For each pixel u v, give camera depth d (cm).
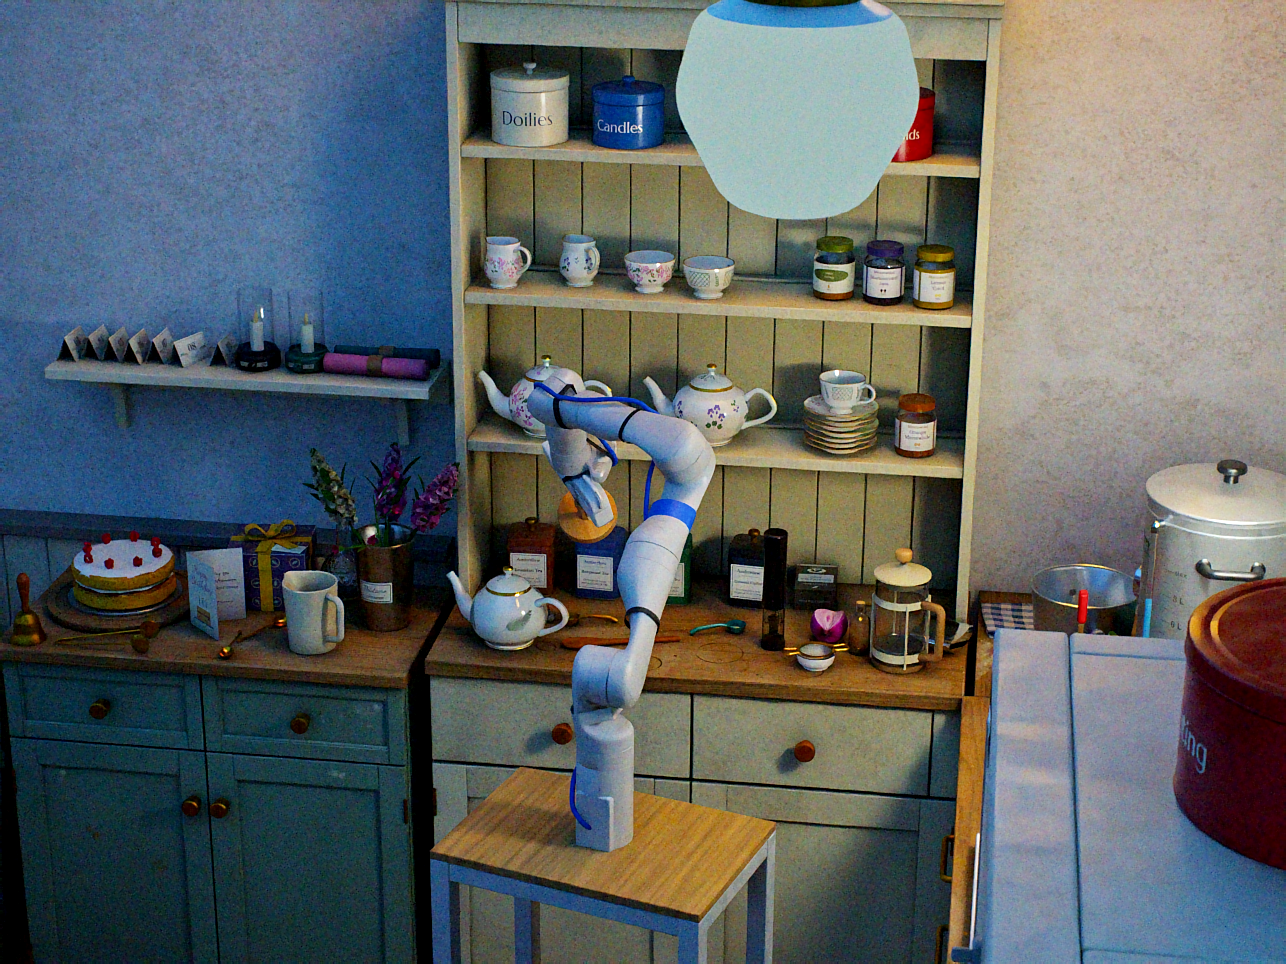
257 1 453.2
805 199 218.2
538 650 446.1
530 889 379.3
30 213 474.8
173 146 465.7
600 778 381.0
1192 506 369.8
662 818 395.3
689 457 393.8
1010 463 464.1
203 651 451.6
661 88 433.3
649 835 390.0
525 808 398.1
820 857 447.2
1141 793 191.9
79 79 463.6
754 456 447.4
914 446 445.6
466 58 435.3
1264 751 178.9
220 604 463.7
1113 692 209.0
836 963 454.7
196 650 452.0
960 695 429.7
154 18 457.2
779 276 455.3
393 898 461.5
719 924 454.5
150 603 464.2
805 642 442.4
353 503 458.0
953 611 464.2
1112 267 447.8
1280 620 189.3
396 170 461.0
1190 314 448.8
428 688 466.1
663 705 439.9
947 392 459.4
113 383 474.9
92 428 489.4
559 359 468.2
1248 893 177.5
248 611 469.0
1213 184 439.7
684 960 371.1
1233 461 376.6
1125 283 448.5
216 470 488.8
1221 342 449.8
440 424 478.2
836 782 440.4
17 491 496.9
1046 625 426.8
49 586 479.8
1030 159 442.9
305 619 447.2
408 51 452.4
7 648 452.4
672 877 377.6
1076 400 457.8
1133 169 440.8
